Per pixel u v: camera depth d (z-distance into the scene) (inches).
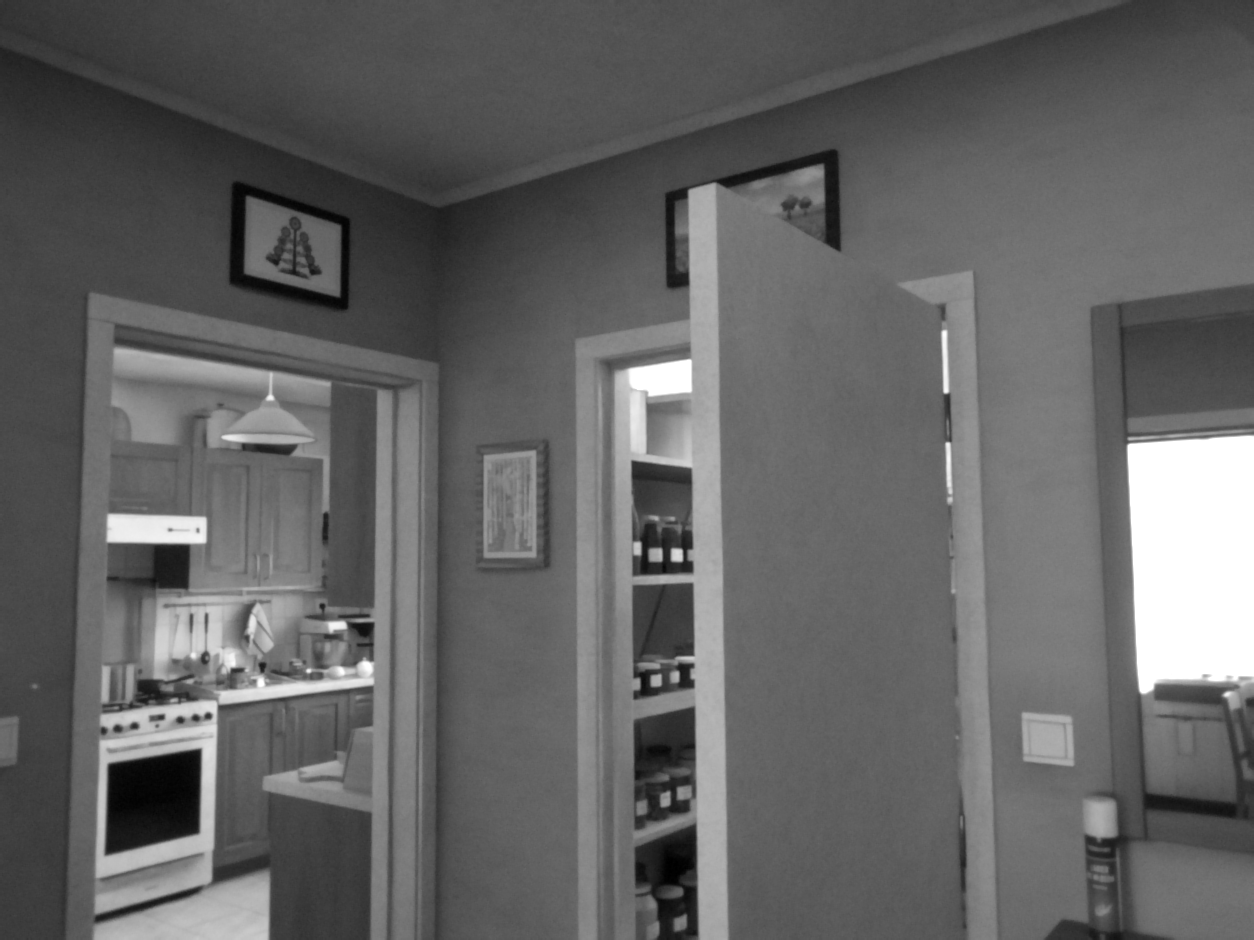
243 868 199.75
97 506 75.48
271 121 87.49
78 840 73.06
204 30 72.49
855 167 78.57
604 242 92.67
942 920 67.09
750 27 72.72
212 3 69.01
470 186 102.29
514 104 84.64
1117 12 68.10
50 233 74.33
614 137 91.41
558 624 93.04
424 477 101.73
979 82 73.30
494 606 97.82
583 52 76.09
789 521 52.72
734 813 46.71
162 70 78.31
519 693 95.28
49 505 73.21
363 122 87.85
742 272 50.17
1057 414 68.74
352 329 96.09
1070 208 69.08
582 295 93.81
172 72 78.64
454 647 100.62
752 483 49.79
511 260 99.36
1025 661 68.96
